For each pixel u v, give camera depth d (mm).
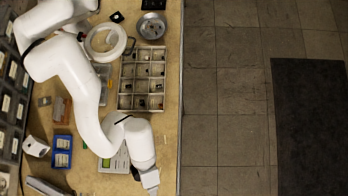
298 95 1914
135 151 797
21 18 693
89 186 1063
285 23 2110
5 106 802
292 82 1949
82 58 699
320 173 1723
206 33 2138
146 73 1189
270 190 1734
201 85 2009
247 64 2028
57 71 689
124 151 1061
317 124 1832
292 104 1898
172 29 1249
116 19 1283
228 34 2119
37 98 1205
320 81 1930
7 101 813
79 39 931
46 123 1163
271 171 1773
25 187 1080
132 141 774
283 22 2114
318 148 1780
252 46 2070
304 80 1945
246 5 2191
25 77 918
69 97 1191
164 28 1252
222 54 2070
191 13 2209
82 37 930
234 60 2047
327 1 2150
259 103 1927
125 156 1055
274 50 2044
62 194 965
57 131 1147
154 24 1257
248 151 1831
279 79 1965
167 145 1088
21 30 688
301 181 1725
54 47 660
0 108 838
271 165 1785
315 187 1698
